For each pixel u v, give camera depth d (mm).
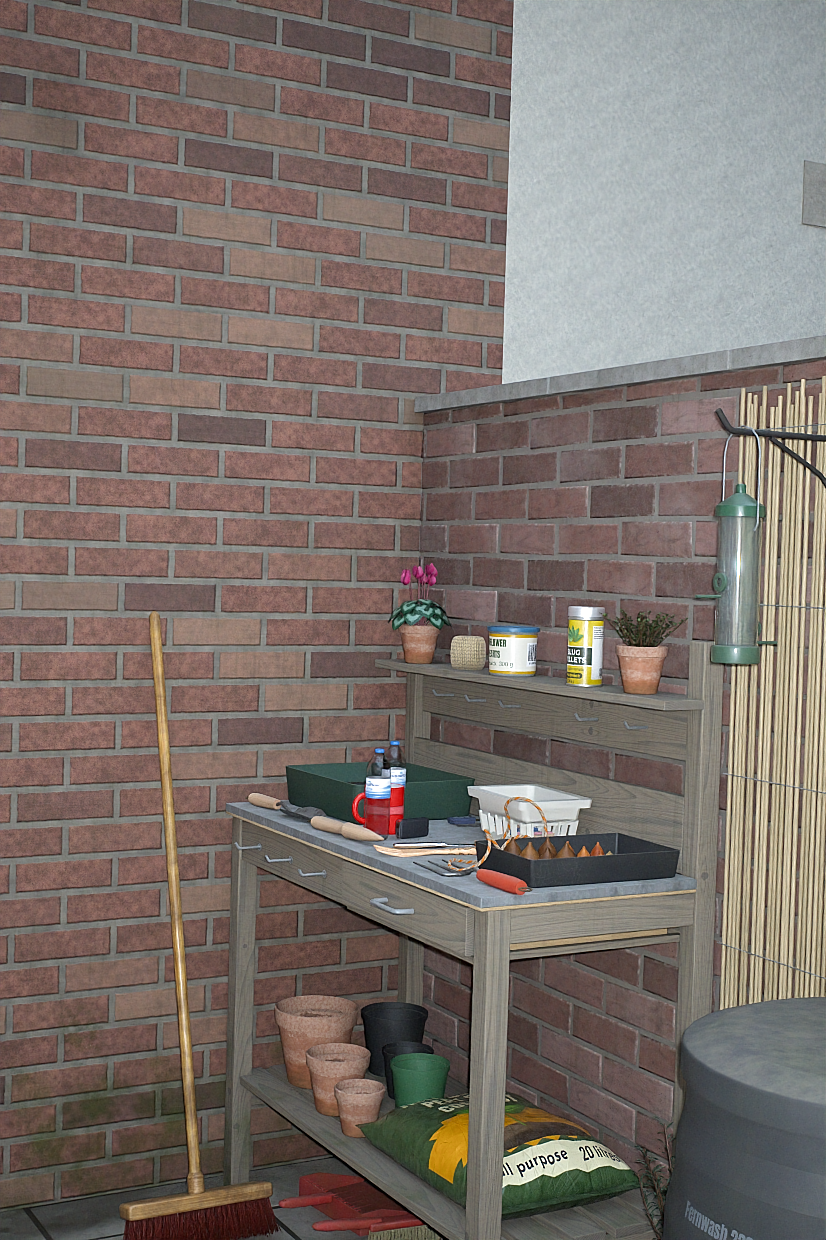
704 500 2993
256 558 3723
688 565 3030
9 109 3413
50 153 3458
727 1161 1967
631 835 3085
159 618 3596
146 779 3619
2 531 3443
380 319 3849
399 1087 3371
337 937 3863
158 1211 3273
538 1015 3453
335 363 3798
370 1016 3664
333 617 3823
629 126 4167
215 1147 3735
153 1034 3652
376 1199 3619
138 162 3551
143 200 3560
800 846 2732
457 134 3928
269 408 3723
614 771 3224
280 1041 3803
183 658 3649
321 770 3716
